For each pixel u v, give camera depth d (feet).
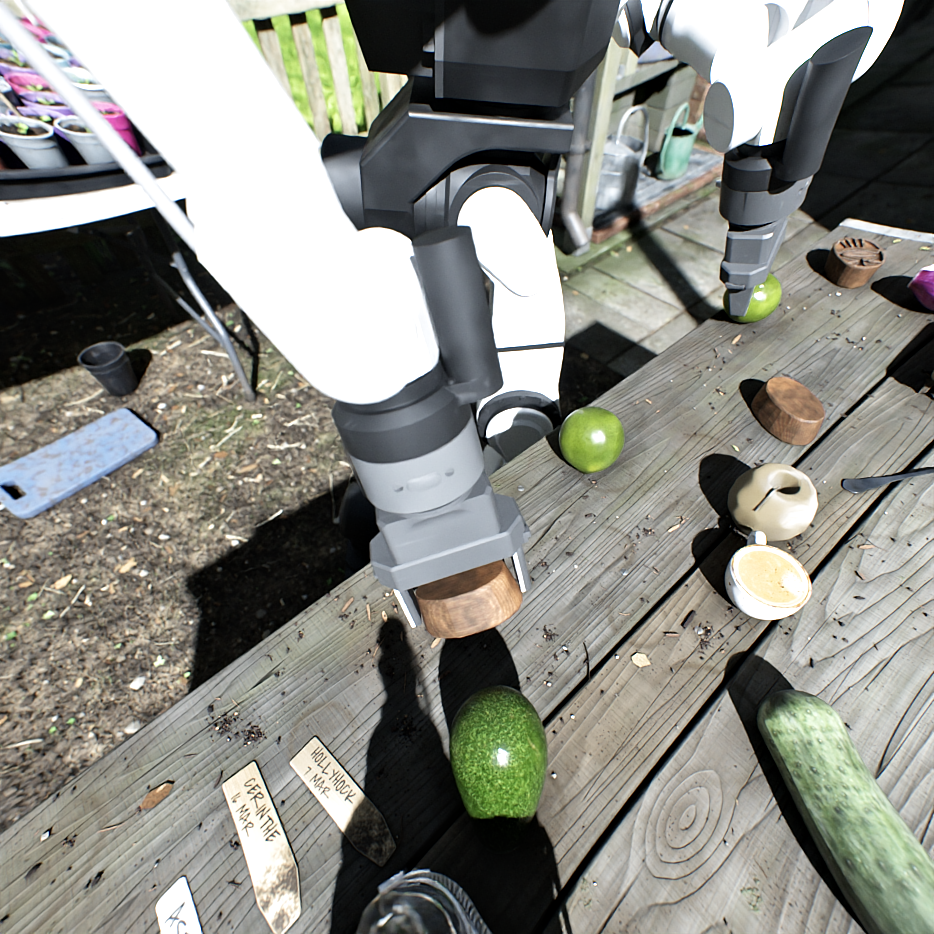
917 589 1.782
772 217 2.150
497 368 1.102
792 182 2.055
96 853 1.392
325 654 1.661
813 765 1.333
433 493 1.147
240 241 0.813
